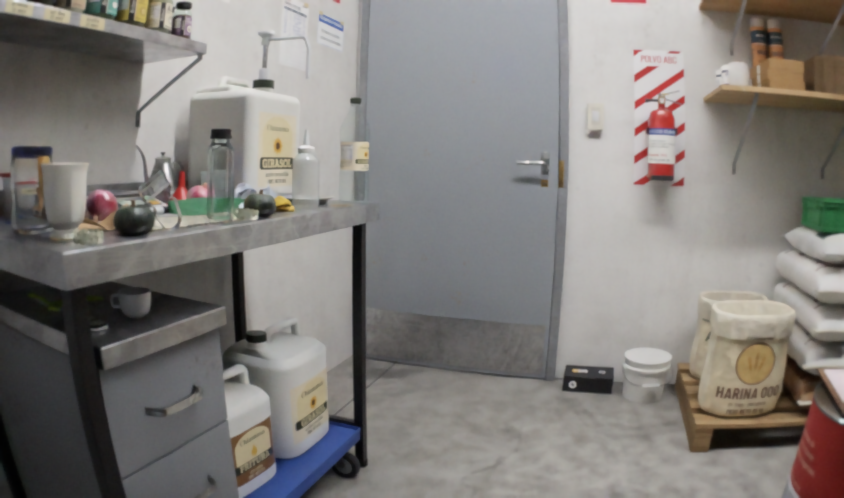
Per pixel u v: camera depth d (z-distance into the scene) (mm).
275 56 2073
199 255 919
